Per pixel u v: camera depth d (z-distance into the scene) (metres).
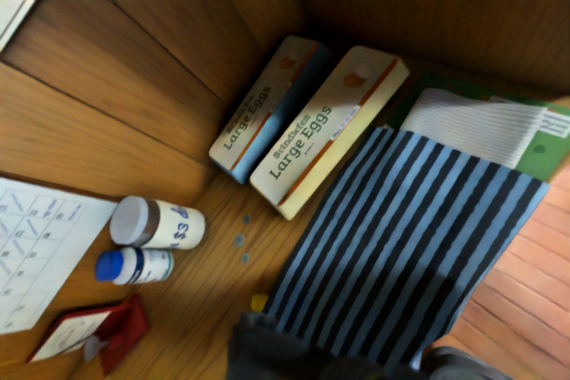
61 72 0.276
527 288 0.881
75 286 0.438
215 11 0.355
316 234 0.378
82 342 0.470
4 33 0.224
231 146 0.426
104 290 0.489
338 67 0.370
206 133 0.459
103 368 0.489
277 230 0.414
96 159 0.350
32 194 0.311
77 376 0.534
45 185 0.323
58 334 0.414
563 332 0.813
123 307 0.487
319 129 0.353
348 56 0.367
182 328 0.444
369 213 0.349
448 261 0.290
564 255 0.863
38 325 0.428
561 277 0.851
